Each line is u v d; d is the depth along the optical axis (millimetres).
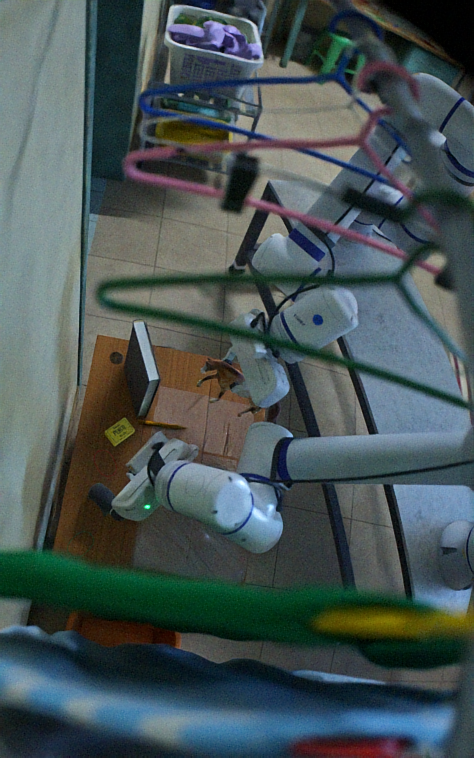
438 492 1178
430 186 210
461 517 1160
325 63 2259
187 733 252
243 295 1974
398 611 340
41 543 1562
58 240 731
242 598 264
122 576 301
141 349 1071
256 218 1615
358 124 2342
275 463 928
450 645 262
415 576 1127
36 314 691
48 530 1657
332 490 1569
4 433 645
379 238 1383
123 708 274
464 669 155
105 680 361
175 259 2014
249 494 891
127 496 1048
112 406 1274
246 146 377
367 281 294
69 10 394
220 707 282
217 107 1645
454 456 623
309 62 2539
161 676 408
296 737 231
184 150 321
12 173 401
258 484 944
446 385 1255
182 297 1968
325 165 2205
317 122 2314
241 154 319
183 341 1920
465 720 144
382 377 405
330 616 255
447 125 598
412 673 1604
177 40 1428
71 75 508
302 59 2545
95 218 2069
